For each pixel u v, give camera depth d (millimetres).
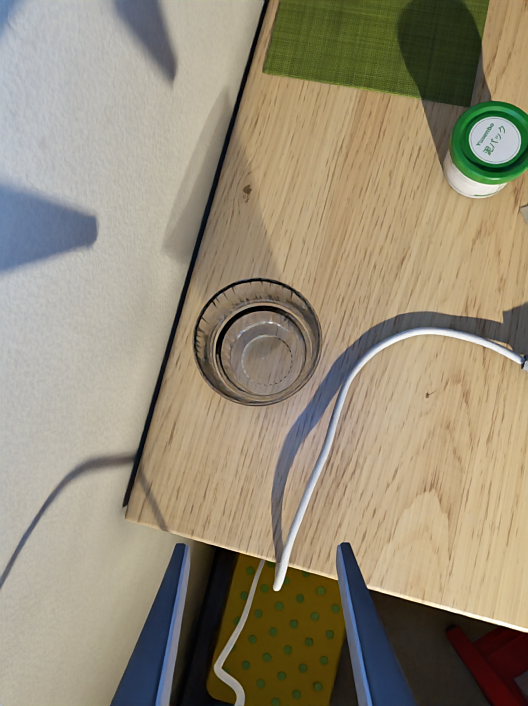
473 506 362
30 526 249
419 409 374
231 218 405
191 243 397
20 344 204
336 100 413
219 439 380
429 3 419
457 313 382
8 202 177
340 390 373
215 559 1087
